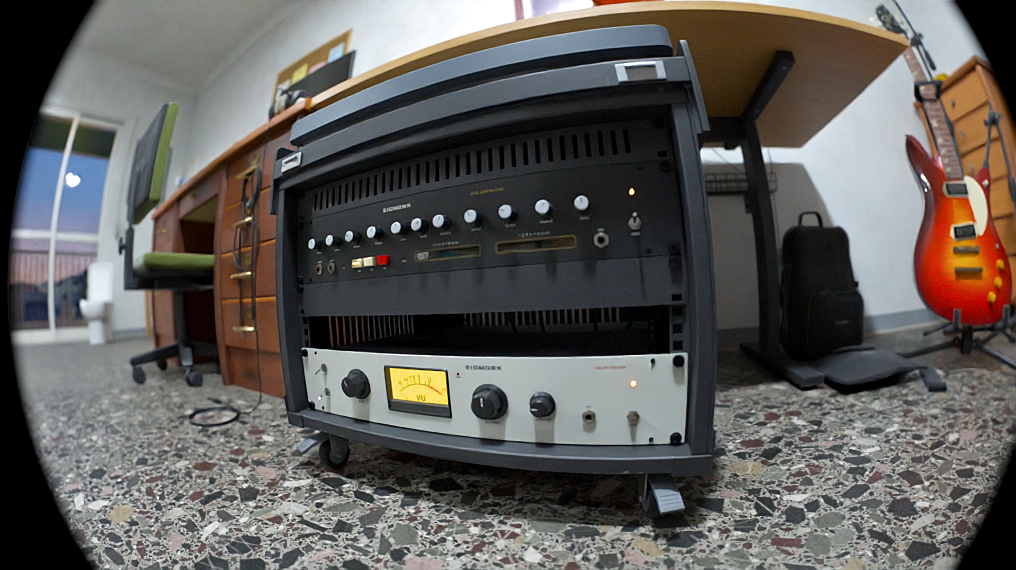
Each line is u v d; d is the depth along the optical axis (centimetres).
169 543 16.0
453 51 59.2
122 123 161.3
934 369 40.6
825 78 54.5
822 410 46.3
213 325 117.6
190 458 35.1
